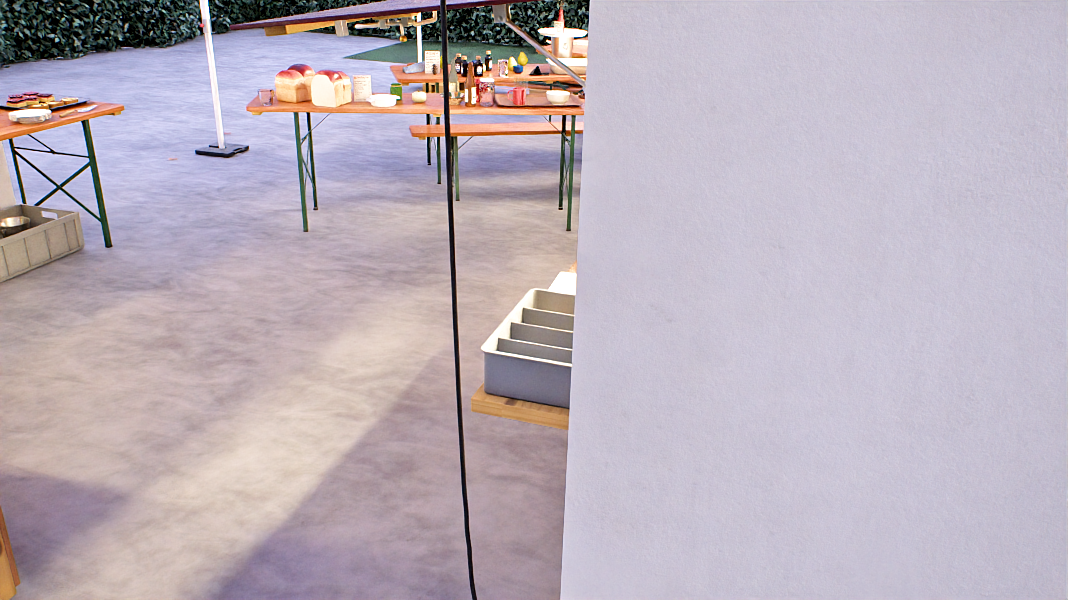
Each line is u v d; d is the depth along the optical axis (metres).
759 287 1.000
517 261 5.020
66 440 3.225
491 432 3.346
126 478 3.020
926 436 1.006
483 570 2.641
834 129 0.911
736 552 1.145
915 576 1.078
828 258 0.963
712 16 0.906
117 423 3.337
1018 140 0.863
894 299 0.958
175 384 3.619
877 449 1.030
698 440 1.099
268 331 4.095
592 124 0.988
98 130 7.603
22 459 3.110
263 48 12.391
